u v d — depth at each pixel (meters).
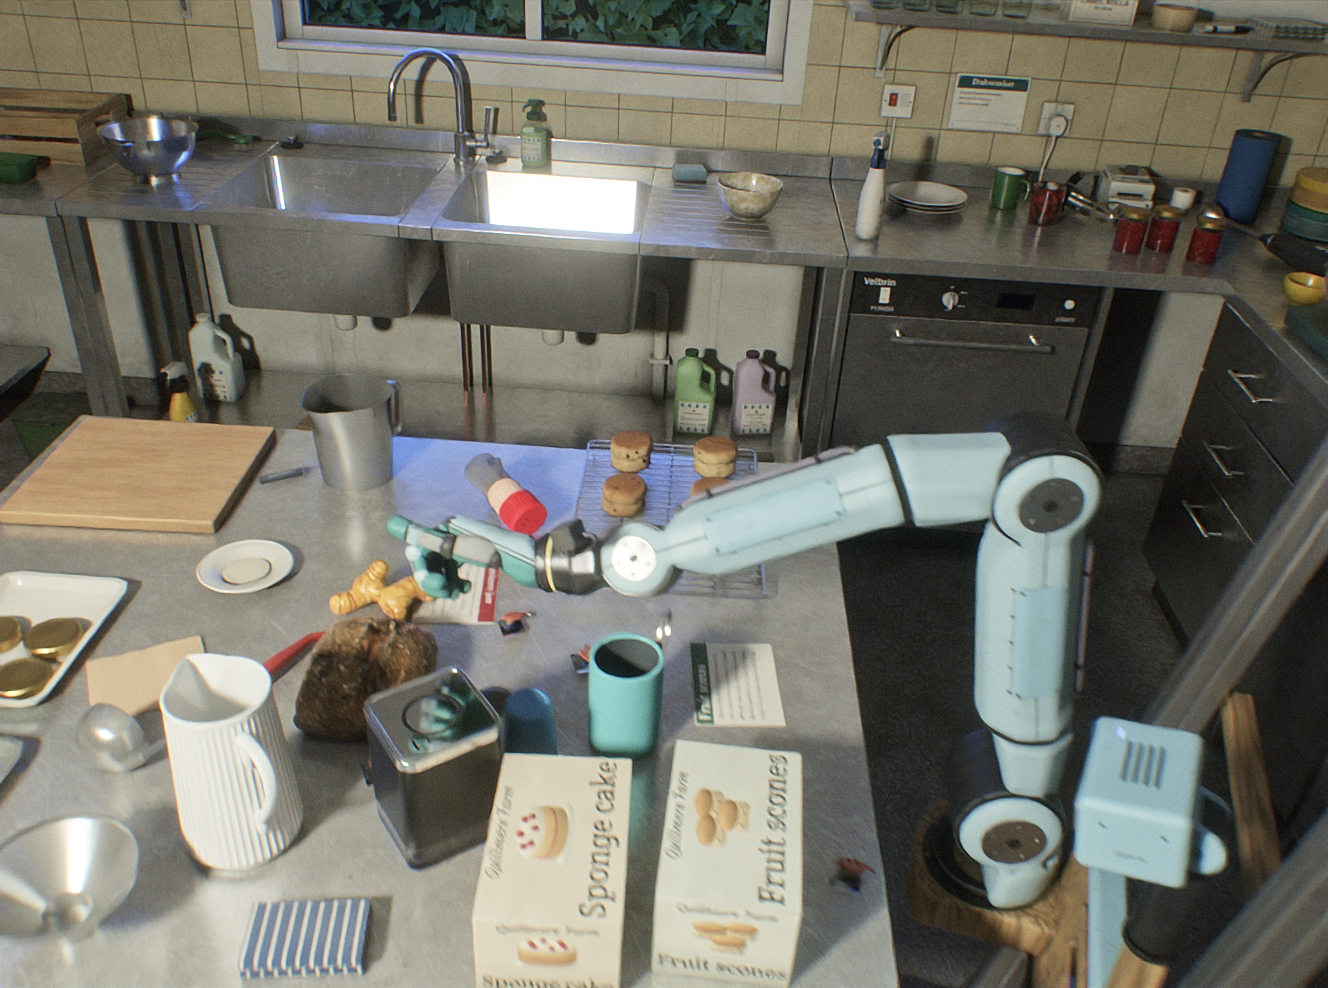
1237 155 3.002
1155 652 2.917
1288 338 2.398
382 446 1.674
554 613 1.469
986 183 3.222
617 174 3.162
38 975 0.996
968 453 1.024
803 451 2.995
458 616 1.451
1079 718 2.688
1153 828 0.841
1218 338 2.713
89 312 2.879
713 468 1.728
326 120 3.231
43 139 3.123
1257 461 2.486
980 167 3.199
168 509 1.589
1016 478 1.008
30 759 1.210
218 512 1.591
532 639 1.422
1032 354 2.855
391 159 3.162
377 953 1.034
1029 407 2.933
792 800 1.078
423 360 3.619
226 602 1.455
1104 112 3.120
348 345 3.604
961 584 3.126
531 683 1.352
